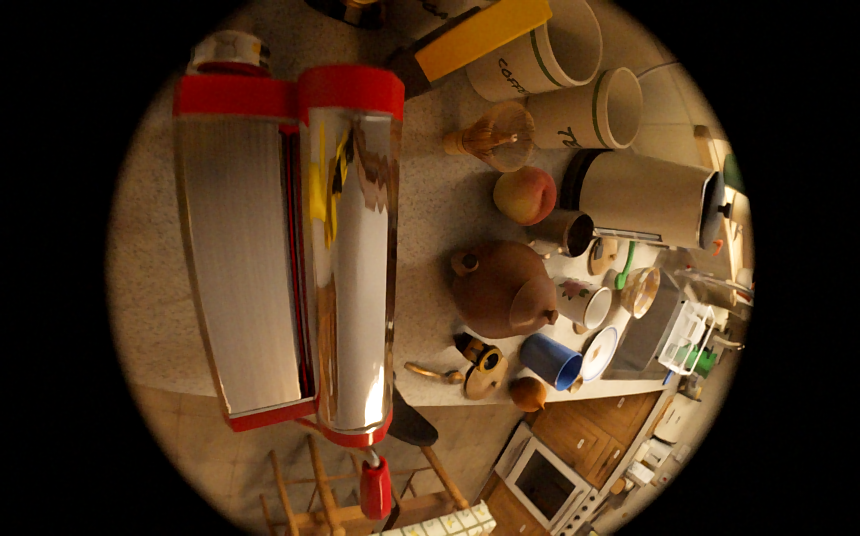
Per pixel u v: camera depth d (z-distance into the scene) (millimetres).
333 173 129
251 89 131
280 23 227
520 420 2509
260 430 1287
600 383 854
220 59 129
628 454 1690
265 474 1367
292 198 173
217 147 132
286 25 230
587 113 316
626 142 343
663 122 445
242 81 128
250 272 158
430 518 1465
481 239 424
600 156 452
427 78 188
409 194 346
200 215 137
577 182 464
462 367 489
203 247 142
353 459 1499
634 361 1125
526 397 541
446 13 233
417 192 350
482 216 412
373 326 159
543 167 445
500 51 276
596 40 267
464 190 384
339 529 977
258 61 144
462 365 487
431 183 356
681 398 1769
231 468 1258
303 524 1030
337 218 135
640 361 1112
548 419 2267
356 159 129
